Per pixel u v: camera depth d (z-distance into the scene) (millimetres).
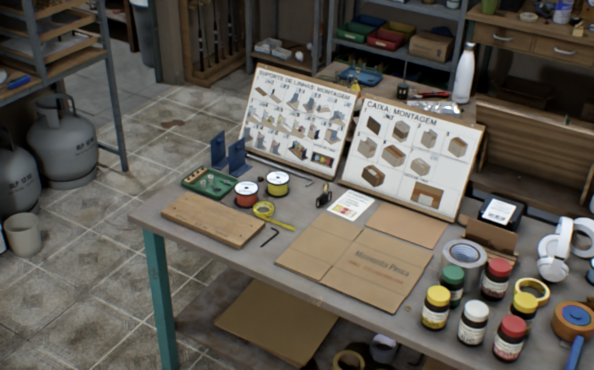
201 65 4685
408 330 1756
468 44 2600
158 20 4509
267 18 5077
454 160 2145
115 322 2812
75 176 3574
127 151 3963
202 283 3027
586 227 1974
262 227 2096
